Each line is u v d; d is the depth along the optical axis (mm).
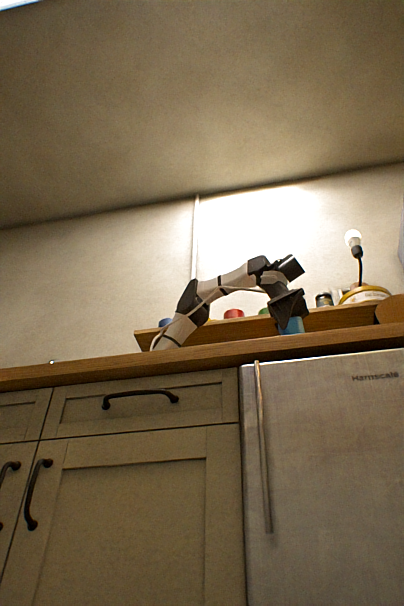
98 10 2014
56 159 2521
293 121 2351
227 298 2076
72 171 2571
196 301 1462
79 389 1145
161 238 2468
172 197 2681
